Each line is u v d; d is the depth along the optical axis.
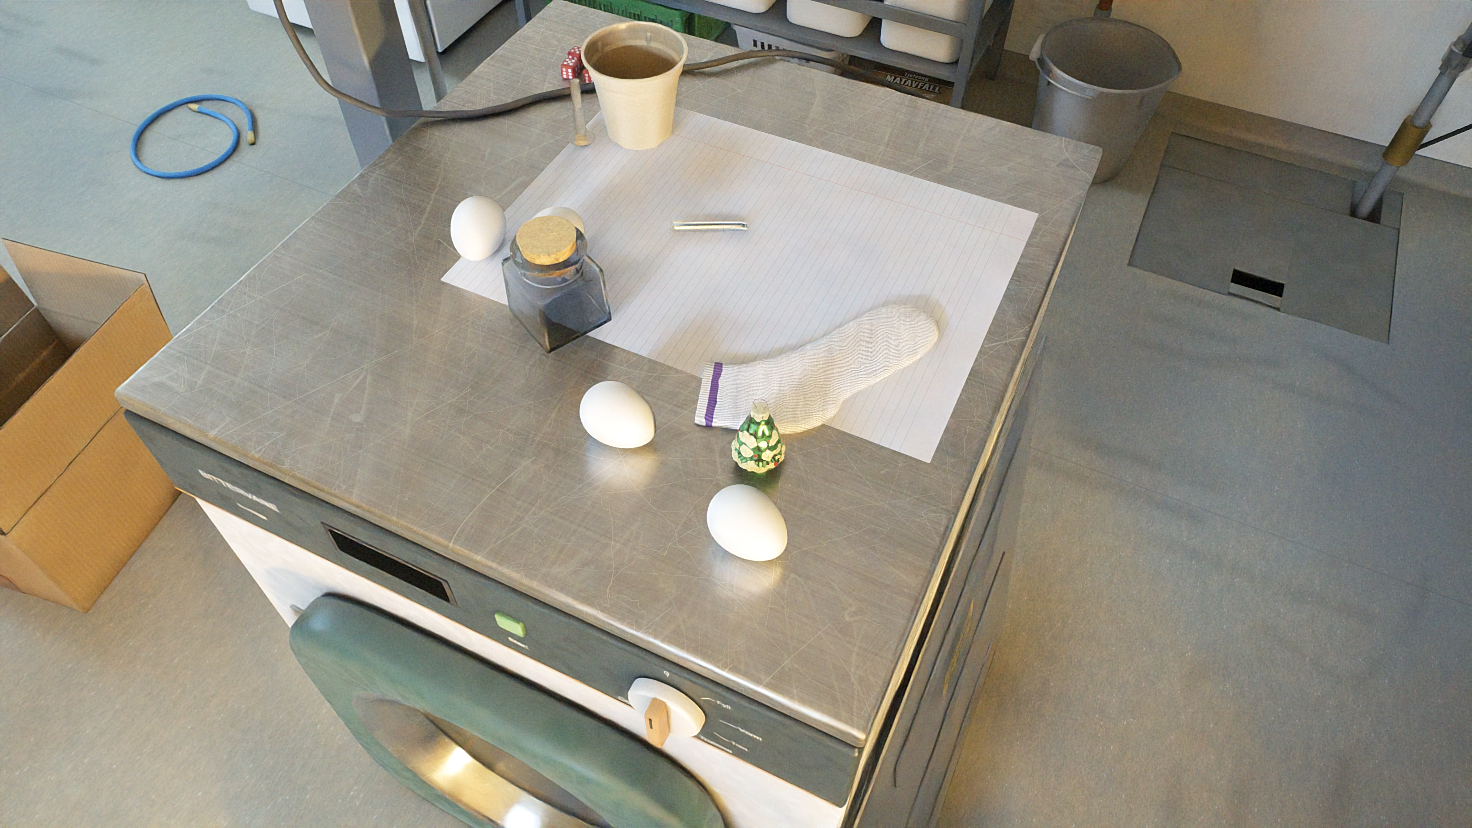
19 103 2.404
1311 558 1.645
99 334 1.451
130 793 1.400
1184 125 2.375
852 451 0.723
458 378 0.764
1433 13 2.010
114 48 2.552
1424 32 2.041
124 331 1.497
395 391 0.756
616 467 0.713
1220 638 1.555
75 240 2.105
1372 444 1.791
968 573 0.997
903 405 0.749
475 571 0.683
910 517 0.688
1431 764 1.435
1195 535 1.671
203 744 1.444
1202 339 1.947
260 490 0.748
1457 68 1.896
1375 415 1.832
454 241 0.823
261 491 0.749
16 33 2.593
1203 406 1.843
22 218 2.147
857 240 0.862
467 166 0.923
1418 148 2.187
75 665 1.517
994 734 1.459
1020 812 1.391
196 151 2.293
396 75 1.031
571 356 0.778
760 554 0.644
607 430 0.696
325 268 0.838
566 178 0.912
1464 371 1.899
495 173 0.917
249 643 1.541
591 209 0.886
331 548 0.772
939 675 0.996
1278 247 2.113
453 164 0.924
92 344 1.443
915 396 0.755
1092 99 2.038
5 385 1.648
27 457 1.389
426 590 0.738
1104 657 1.534
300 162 2.270
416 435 0.730
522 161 0.928
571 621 0.661
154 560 1.631
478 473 0.709
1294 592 1.606
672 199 0.895
